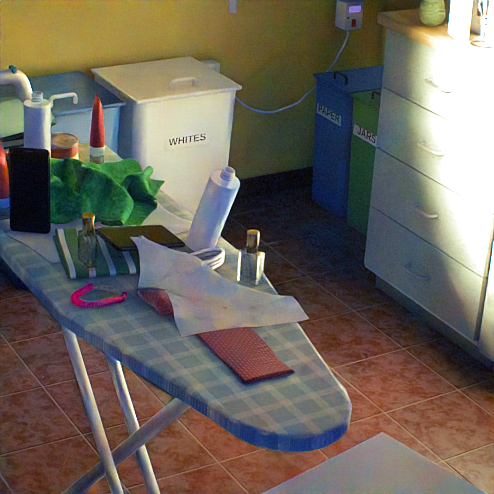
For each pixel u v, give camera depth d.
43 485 3.026
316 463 3.180
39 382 3.450
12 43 3.946
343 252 4.291
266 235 4.379
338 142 4.444
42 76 3.994
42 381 3.453
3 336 3.662
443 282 3.652
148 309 2.021
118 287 2.082
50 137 2.479
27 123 2.443
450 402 3.470
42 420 3.280
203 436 3.263
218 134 4.042
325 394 1.822
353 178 4.408
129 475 3.088
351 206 4.453
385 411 3.416
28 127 2.445
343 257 4.257
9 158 2.190
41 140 2.455
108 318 1.987
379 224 3.878
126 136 3.953
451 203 3.558
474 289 3.535
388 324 3.855
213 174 2.148
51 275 2.107
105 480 3.063
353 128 4.347
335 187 4.518
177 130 3.954
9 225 2.270
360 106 4.284
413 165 3.679
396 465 1.807
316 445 1.738
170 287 2.079
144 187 2.358
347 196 4.522
